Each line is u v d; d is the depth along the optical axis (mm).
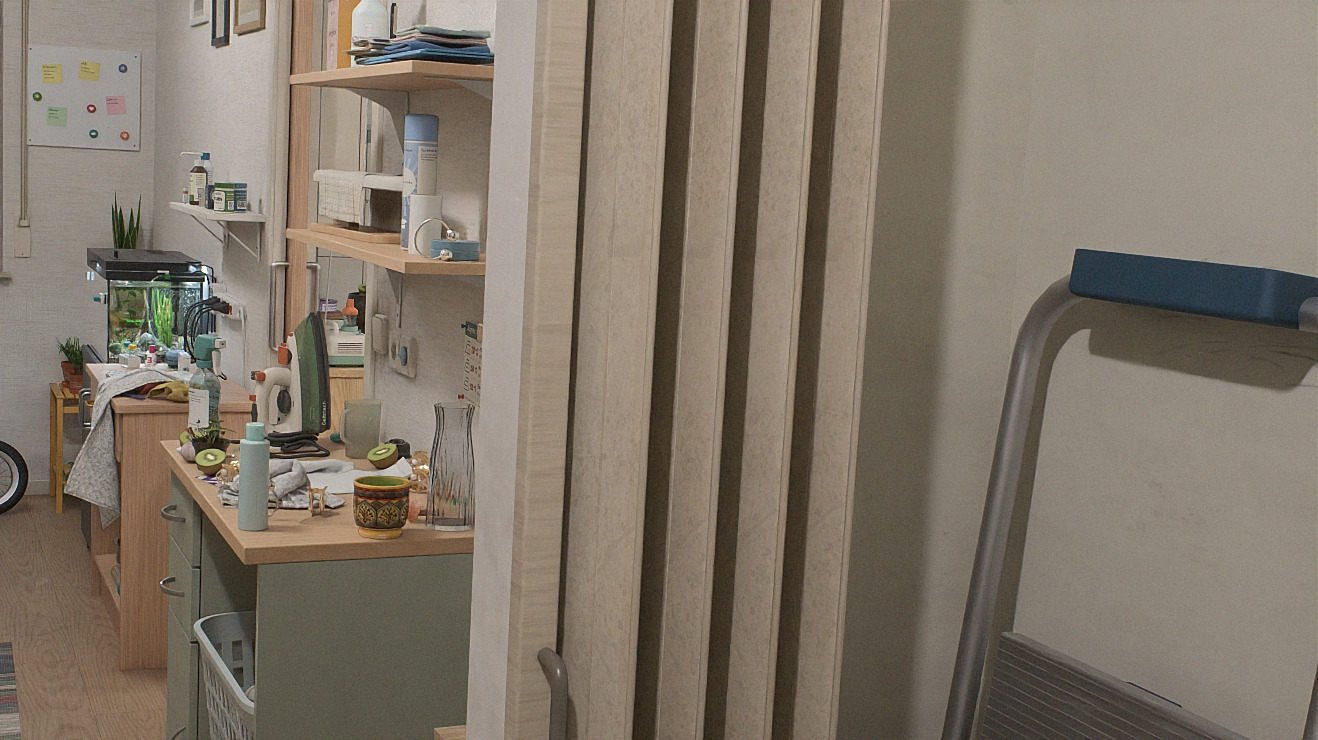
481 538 1395
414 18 3218
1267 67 1198
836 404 1229
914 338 1435
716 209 1156
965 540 1491
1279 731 1190
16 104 6392
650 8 1116
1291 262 1178
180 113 5996
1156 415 1307
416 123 2729
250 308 4779
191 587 3042
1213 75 1248
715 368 1164
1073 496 1400
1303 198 1168
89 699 4263
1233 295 1139
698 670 1193
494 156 1360
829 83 1225
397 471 3028
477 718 1406
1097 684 1263
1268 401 1199
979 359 1468
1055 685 1308
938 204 1426
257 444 2526
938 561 1481
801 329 1260
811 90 1157
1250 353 1215
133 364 5073
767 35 1192
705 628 1184
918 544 1469
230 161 5067
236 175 4975
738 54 1131
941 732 1511
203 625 2995
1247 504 1218
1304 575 1169
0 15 6506
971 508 1488
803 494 1263
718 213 1154
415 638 2578
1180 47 1280
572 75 1153
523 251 1296
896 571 1463
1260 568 1207
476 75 2507
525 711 1208
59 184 6502
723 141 1147
